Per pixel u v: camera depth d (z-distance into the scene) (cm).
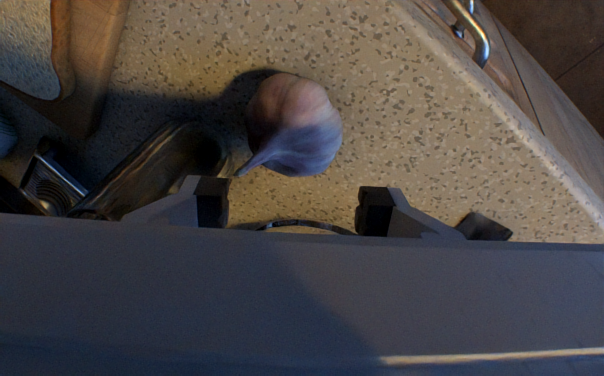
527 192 21.9
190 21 21.1
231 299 7.0
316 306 7.0
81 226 8.5
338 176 25.2
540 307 7.3
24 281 6.7
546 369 6.2
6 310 6.0
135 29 22.4
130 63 24.1
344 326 6.6
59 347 5.8
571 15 87.9
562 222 22.4
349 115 22.2
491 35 60.0
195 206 12.3
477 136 20.7
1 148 31.0
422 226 11.6
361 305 7.1
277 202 28.2
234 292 7.1
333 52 20.1
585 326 6.9
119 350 5.8
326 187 26.0
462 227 24.7
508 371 6.2
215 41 21.5
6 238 7.7
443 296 7.5
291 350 6.1
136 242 8.1
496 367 6.3
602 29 87.6
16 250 7.4
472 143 21.0
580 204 21.3
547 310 7.3
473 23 26.9
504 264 8.6
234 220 30.8
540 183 21.2
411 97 20.5
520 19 92.4
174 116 25.9
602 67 92.9
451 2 26.4
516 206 22.7
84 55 22.7
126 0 20.5
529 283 8.0
